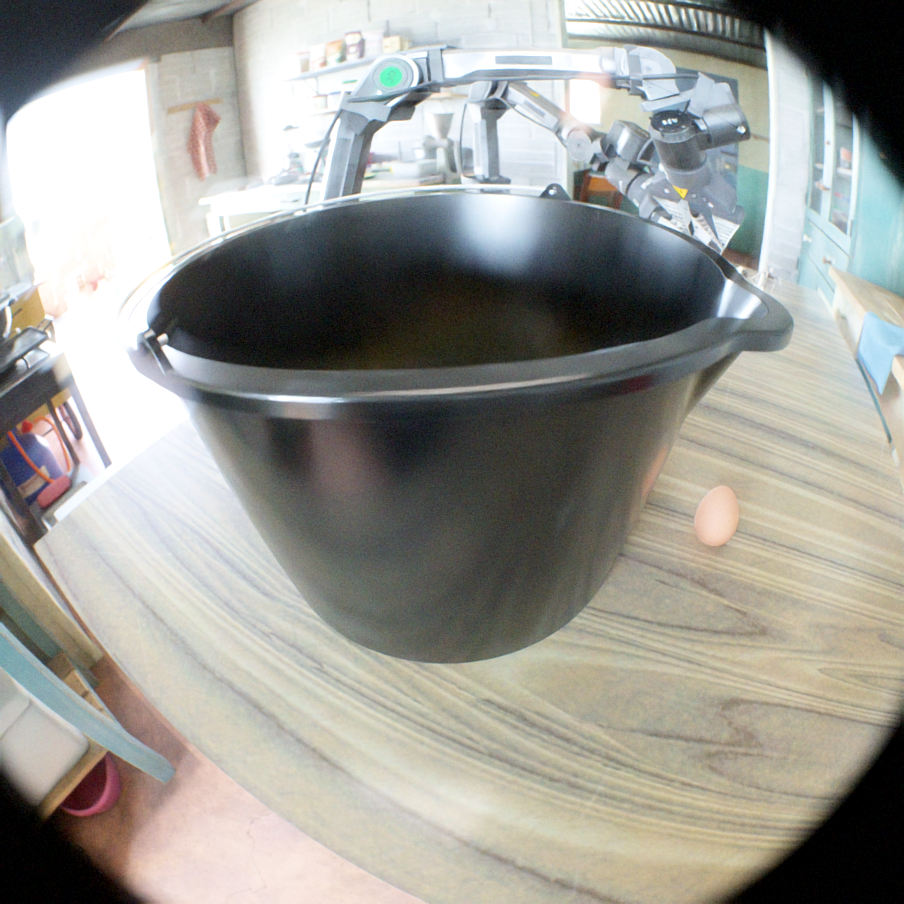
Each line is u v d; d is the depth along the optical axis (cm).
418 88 41.4
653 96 35.5
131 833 69.1
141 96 212.9
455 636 28.4
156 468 53.1
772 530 39.8
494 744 28.1
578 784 24.9
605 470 19.8
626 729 27.6
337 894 65.6
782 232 171.5
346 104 43.8
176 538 44.0
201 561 41.7
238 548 42.9
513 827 23.0
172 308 27.6
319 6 202.3
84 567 40.6
